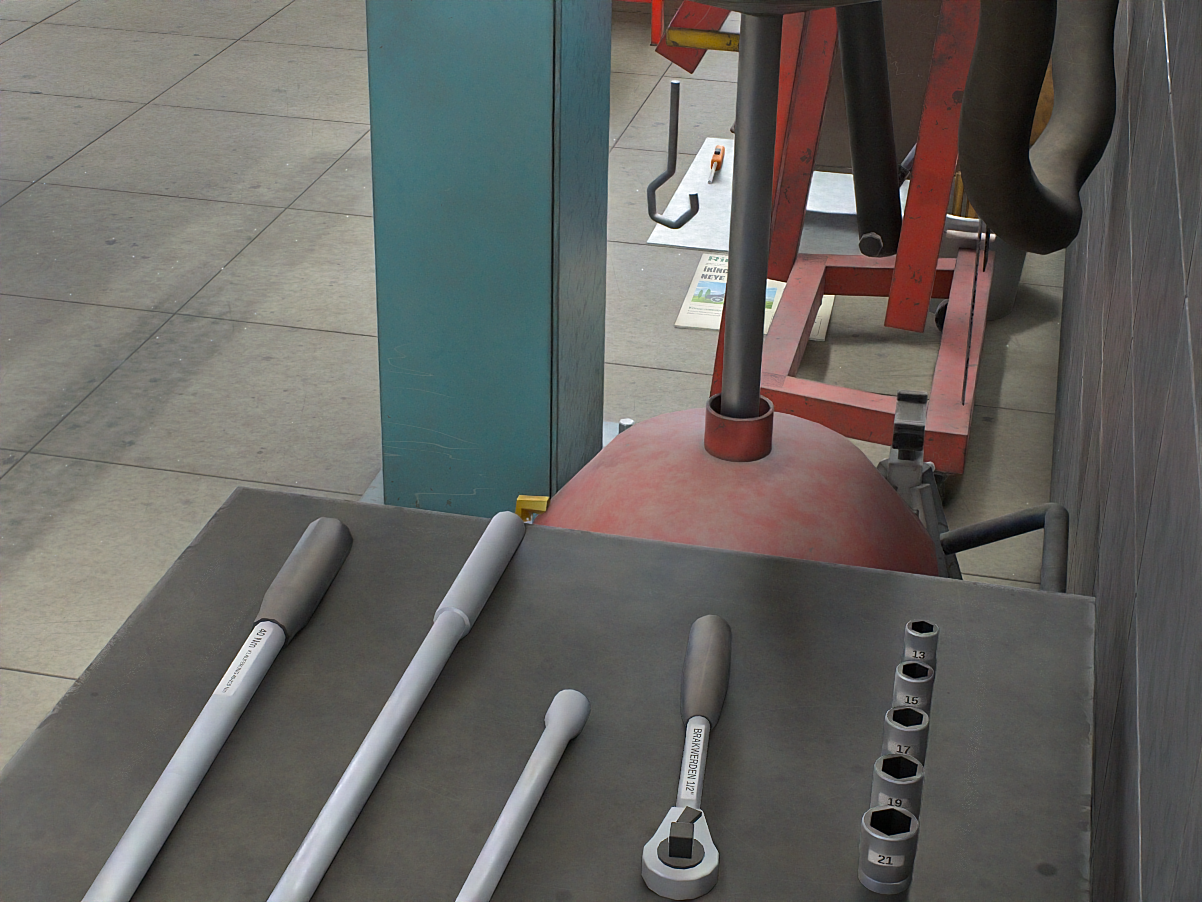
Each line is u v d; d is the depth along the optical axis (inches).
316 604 51.58
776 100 63.35
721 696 47.75
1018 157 78.49
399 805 44.82
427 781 45.62
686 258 164.29
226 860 43.01
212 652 50.16
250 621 51.47
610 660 50.19
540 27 107.08
